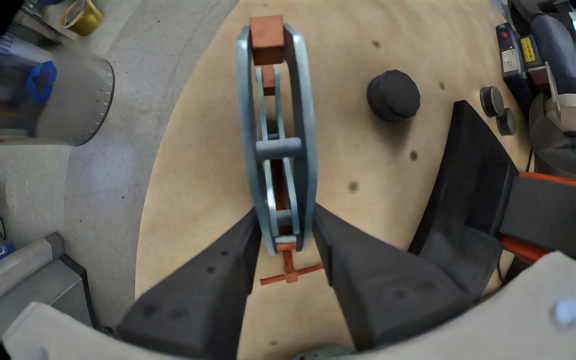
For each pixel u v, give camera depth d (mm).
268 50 78
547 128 131
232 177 165
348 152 178
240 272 54
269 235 92
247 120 59
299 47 57
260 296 184
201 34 830
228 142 160
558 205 79
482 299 272
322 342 208
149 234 158
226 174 163
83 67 472
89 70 524
